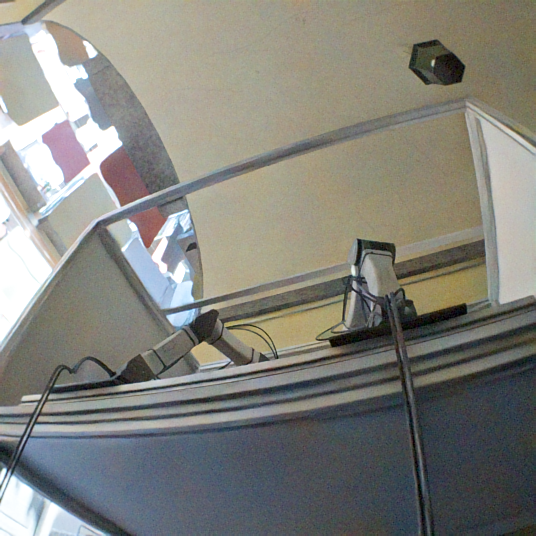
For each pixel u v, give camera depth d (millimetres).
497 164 1169
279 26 2726
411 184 3139
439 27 2616
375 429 579
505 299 1509
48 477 905
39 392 1093
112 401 619
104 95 3599
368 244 885
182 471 726
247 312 3062
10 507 3959
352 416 493
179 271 7775
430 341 485
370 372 499
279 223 3461
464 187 2984
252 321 2990
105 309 1538
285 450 633
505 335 447
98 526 1044
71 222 4549
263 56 2933
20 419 682
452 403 533
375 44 2793
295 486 724
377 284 755
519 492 765
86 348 1370
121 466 754
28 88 4058
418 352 479
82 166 4976
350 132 1277
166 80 3062
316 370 523
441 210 3013
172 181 4155
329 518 839
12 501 4039
